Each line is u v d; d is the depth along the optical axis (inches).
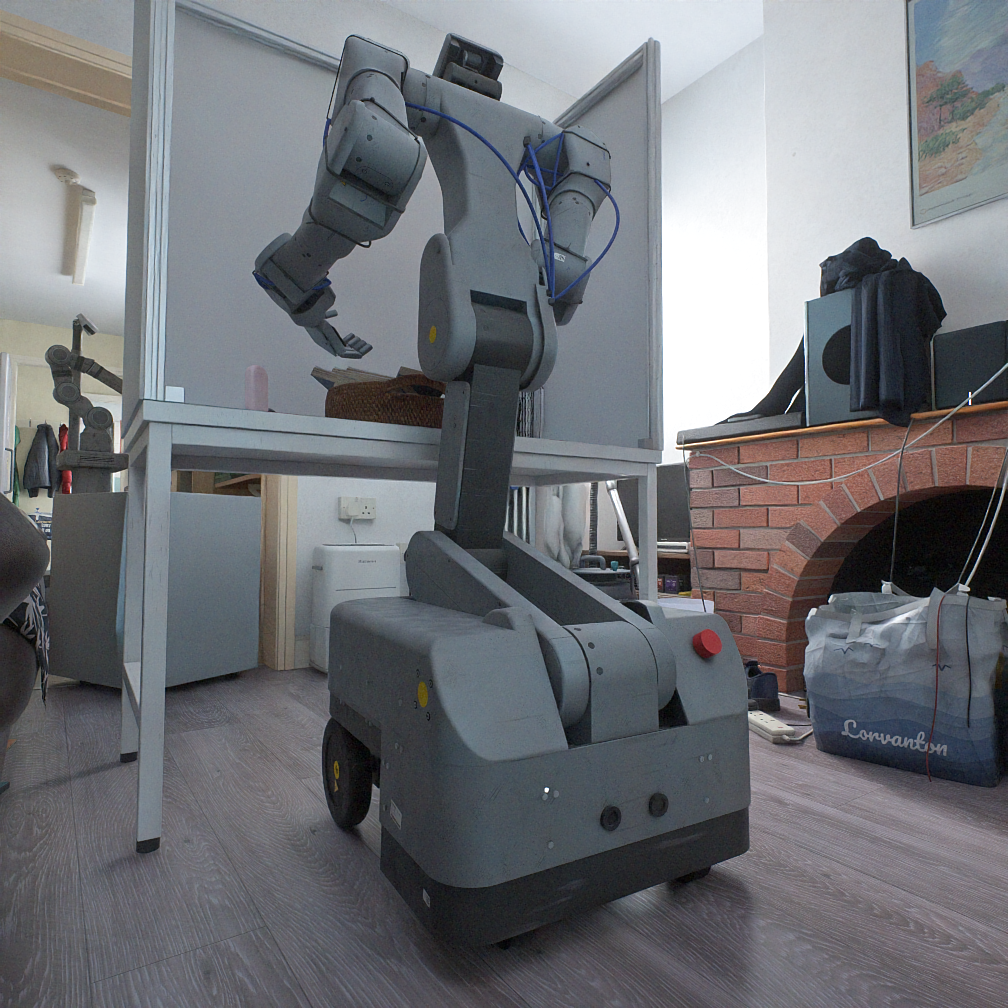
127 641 57.06
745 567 90.62
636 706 34.29
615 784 32.73
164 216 42.27
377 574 94.37
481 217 46.85
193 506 82.35
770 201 98.68
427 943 31.88
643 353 68.56
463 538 47.32
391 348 73.35
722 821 36.51
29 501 283.52
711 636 38.42
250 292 65.38
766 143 99.53
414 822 31.41
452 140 47.20
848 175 89.05
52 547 86.59
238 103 65.44
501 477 48.02
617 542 134.15
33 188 143.49
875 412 76.16
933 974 29.75
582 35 115.54
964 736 52.17
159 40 42.50
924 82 80.81
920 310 75.33
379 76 39.44
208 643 83.83
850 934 32.70
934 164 79.65
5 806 47.58
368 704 37.64
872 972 29.87
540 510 81.48
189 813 46.50
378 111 37.66
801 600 82.41
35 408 285.93
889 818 46.05
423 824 30.52
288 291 45.01
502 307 48.46
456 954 31.05
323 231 39.89
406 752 32.61
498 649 32.51
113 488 353.95
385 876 38.07
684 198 128.34
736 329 117.70
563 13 110.66
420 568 47.77
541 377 47.84
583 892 31.58
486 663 31.79
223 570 86.00
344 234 40.02
